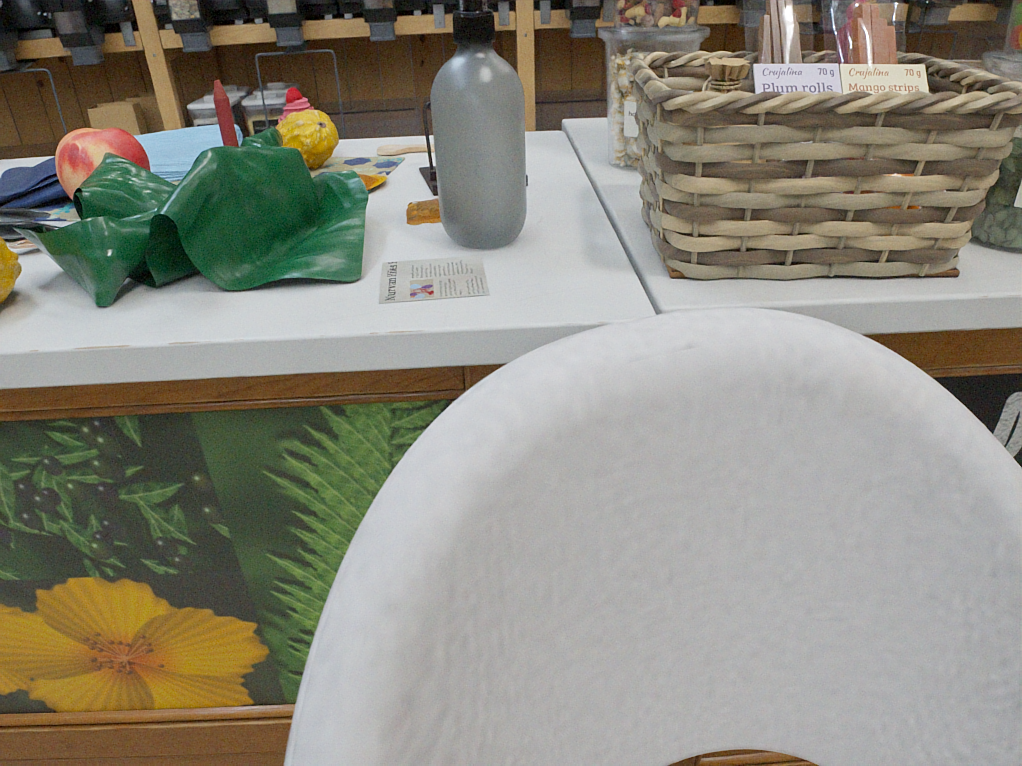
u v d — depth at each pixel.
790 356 0.400
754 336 0.399
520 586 0.377
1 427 0.551
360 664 0.302
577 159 0.825
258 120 1.805
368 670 0.303
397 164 0.820
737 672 0.490
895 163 0.460
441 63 2.172
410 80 2.188
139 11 1.616
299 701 0.306
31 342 0.464
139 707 0.744
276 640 0.697
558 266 0.548
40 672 0.708
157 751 0.766
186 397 0.530
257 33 1.672
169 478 0.585
